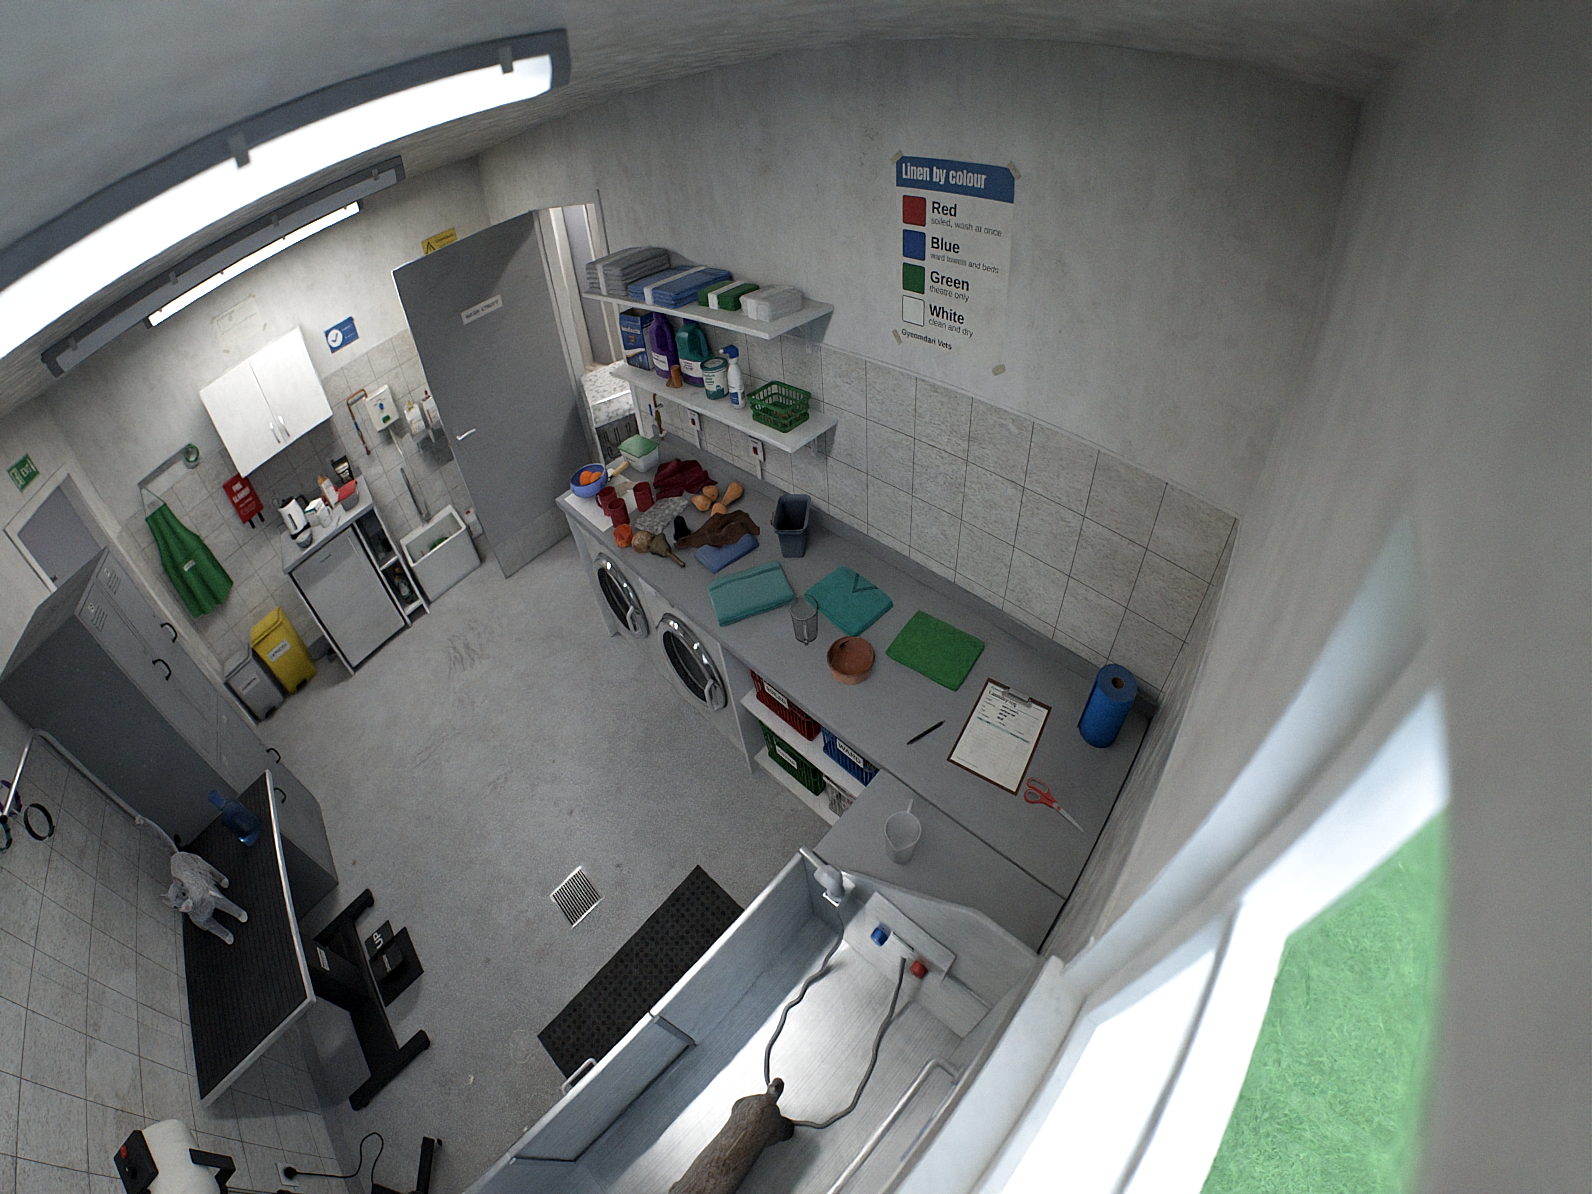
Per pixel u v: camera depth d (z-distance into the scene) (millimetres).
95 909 836
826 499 2284
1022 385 1447
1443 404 175
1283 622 413
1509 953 58
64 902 722
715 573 2193
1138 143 905
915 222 1386
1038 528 1647
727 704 2496
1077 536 1560
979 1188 518
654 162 1902
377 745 2763
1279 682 356
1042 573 1720
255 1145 951
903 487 1959
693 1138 1255
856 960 1612
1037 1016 684
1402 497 209
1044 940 1301
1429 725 201
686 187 1871
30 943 545
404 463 3235
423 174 2673
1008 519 1712
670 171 1876
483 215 3142
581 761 2713
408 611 3395
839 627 1968
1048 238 1173
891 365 1713
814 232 1629
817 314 1708
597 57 825
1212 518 1226
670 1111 1305
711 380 2106
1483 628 109
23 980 478
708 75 1506
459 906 2165
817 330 1850
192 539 2252
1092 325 1218
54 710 894
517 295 2921
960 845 1440
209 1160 579
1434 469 174
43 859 702
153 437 1884
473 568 3784
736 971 1415
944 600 2042
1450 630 130
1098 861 1099
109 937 844
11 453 978
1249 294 912
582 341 6078
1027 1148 536
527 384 3240
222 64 192
